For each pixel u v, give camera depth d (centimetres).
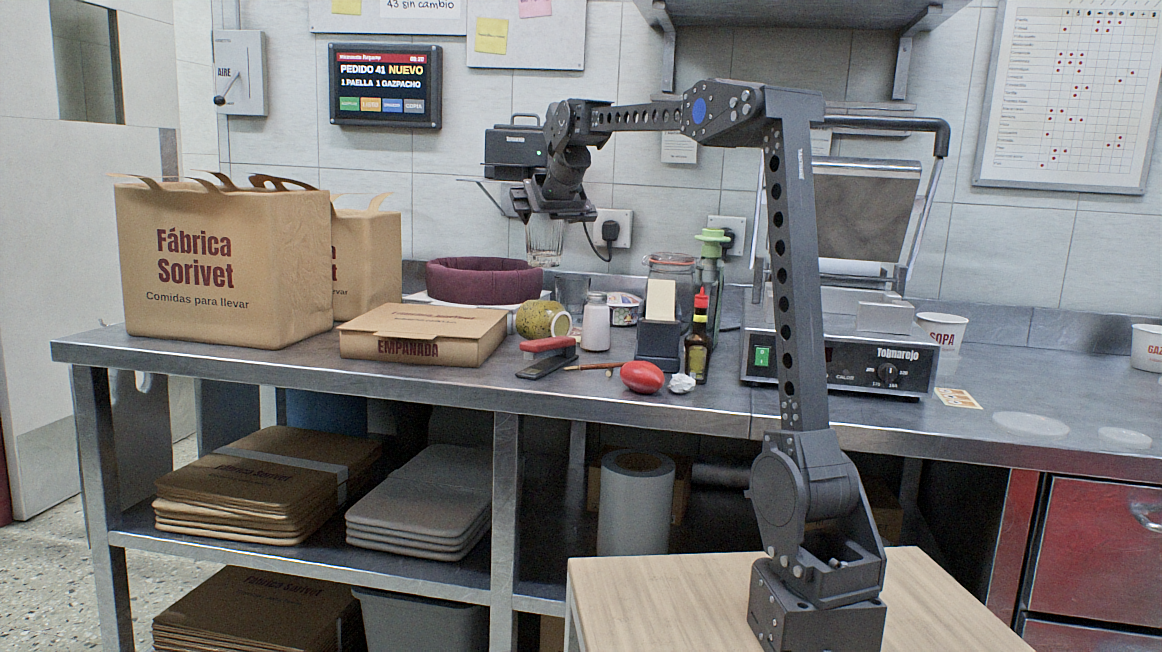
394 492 149.5
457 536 136.1
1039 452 103.8
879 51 161.0
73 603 206.4
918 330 126.2
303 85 186.5
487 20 173.7
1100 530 105.9
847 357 119.3
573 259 182.8
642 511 129.3
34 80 238.2
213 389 177.2
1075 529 106.5
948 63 159.0
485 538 145.9
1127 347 161.7
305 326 139.3
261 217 126.3
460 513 142.1
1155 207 157.3
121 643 146.8
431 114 178.3
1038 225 162.2
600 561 86.0
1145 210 157.8
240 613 153.8
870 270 144.9
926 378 117.7
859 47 161.6
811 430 70.8
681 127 84.7
